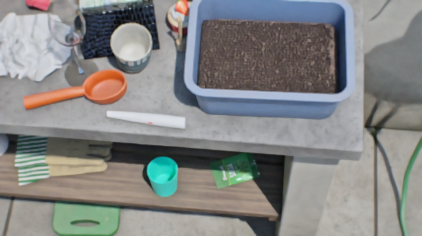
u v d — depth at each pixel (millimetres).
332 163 1719
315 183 1819
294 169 1764
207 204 2067
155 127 1597
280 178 2099
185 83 1508
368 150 2510
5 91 1641
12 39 1685
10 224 2410
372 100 2407
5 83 1650
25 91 1641
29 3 1699
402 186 2451
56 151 2107
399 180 2461
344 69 1539
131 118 1588
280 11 1622
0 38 1686
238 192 2082
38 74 1636
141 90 1638
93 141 2120
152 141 1617
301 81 1573
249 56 1596
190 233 2388
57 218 2387
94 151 2106
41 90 1641
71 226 2374
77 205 2405
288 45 1614
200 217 2412
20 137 2128
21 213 2426
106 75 1625
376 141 2531
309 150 1585
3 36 1680
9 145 2156
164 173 2101
